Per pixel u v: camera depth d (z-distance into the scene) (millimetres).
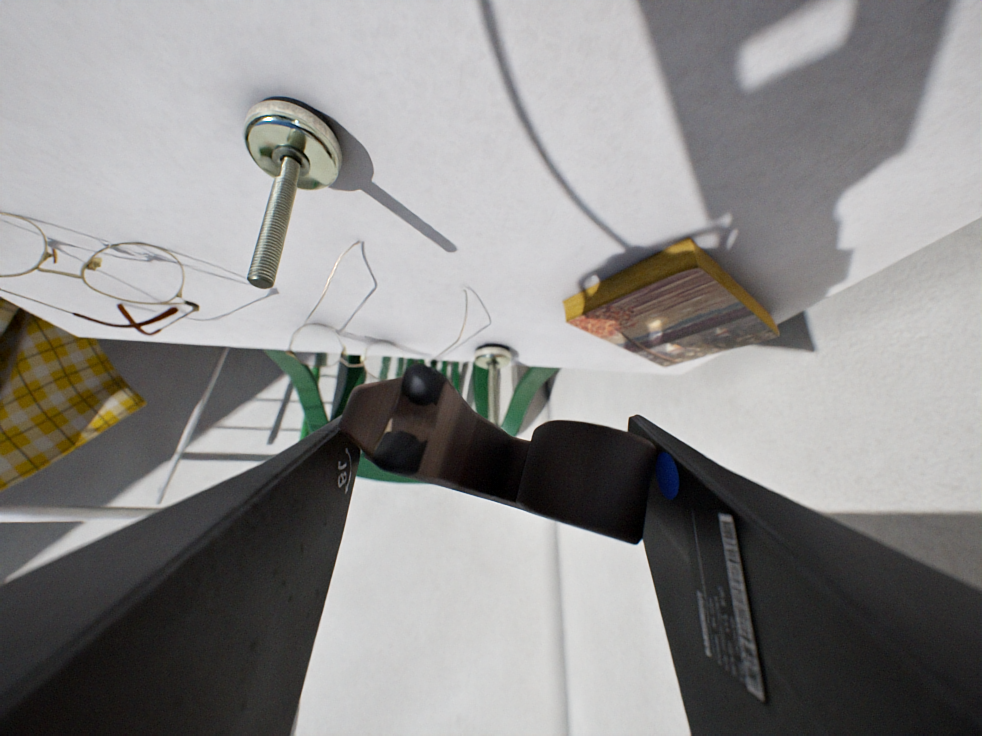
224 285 306
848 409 340
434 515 995
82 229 246
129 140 187
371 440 73
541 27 143
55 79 161
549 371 761
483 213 232
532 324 369
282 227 162
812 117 176
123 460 921
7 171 204
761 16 140
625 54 152
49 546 839
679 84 162
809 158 196
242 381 1034
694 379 538
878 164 199
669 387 592
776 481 405
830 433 354
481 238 253
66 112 174
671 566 73
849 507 335
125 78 160
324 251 266
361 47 149
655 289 270
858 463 330
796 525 51
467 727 850
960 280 273
